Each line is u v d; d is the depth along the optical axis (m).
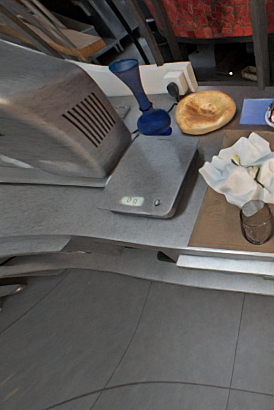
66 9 3.216
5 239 0.576
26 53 0.507
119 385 1.074
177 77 0.791
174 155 0.625
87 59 1.169
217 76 2.135
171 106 0.851
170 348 1.124
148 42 0.756
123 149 0.672
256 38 0.725
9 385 1.160
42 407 1.101
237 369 1.062
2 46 0.508
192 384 1.038
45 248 0.586
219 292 1.292
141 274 1.170
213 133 0.747
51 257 1.250
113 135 0.618
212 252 0.514
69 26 3.155
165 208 0.524
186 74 0.831
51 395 1.110
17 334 1.252
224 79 2.094
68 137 0.492
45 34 1.179
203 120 0.729
